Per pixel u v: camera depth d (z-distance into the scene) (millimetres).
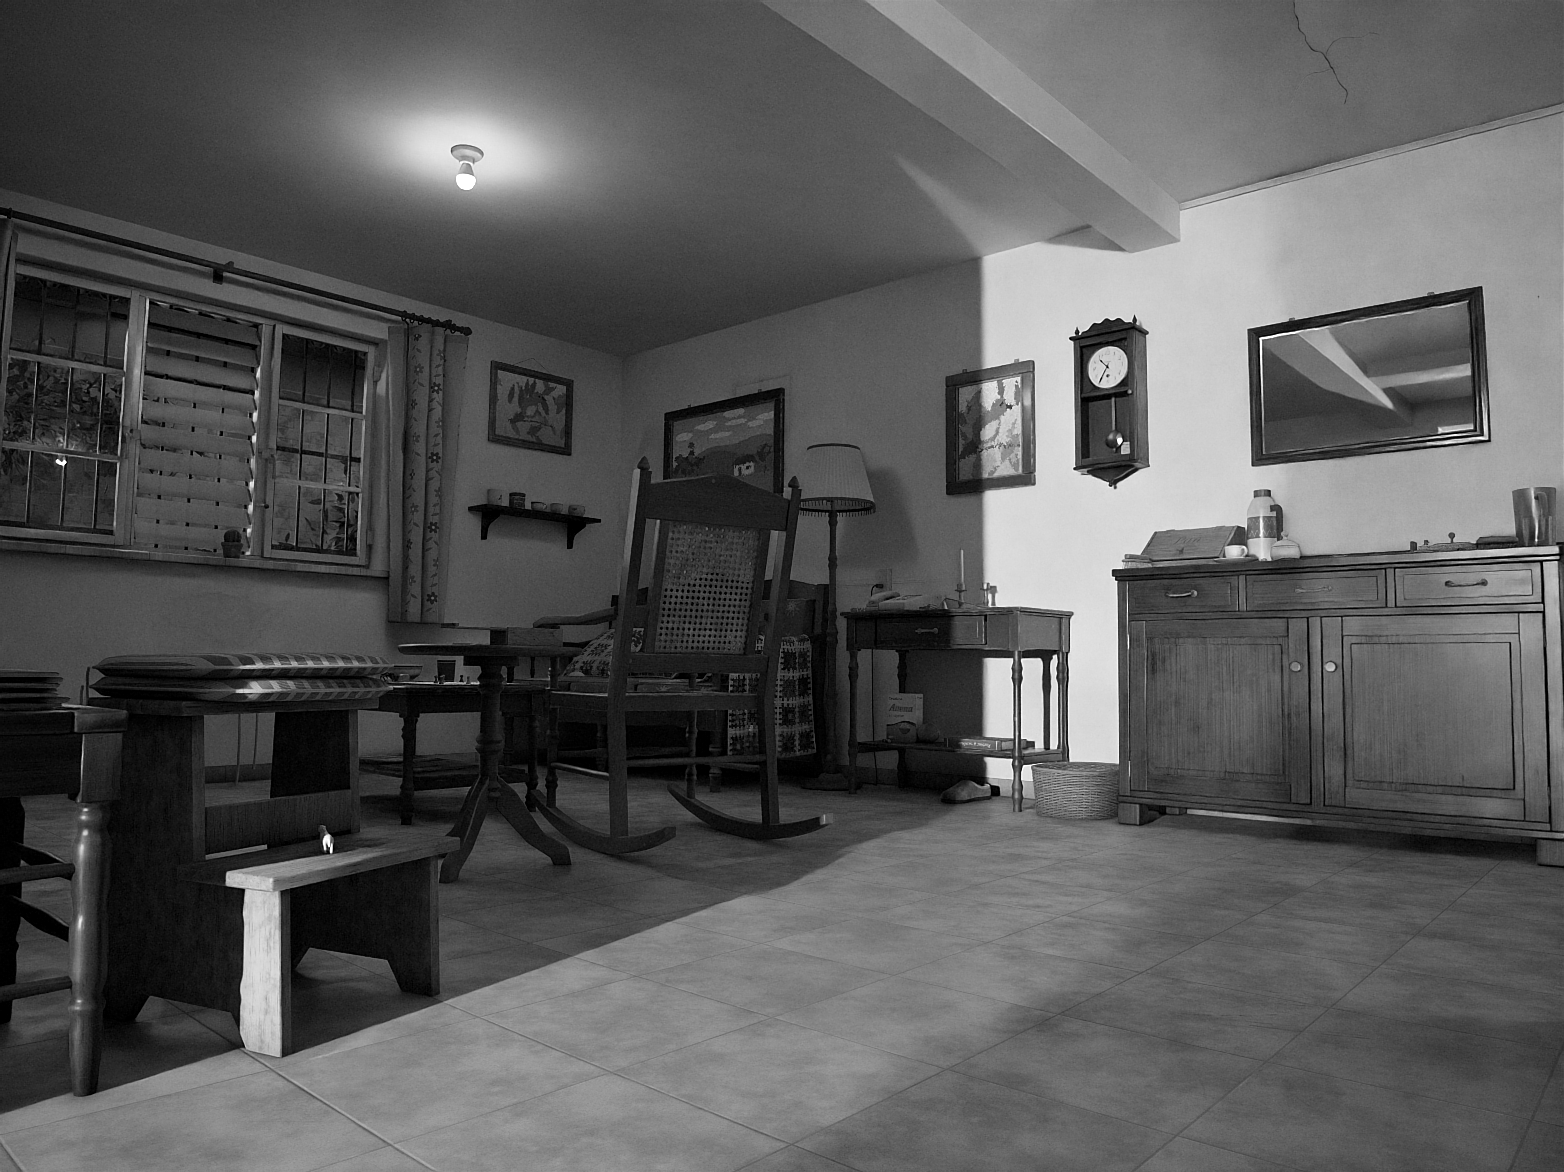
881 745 4387
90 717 1245
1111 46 3018
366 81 3242
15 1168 1045
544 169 3840
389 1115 1212
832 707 4664
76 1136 1125
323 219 4277
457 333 5418
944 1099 1285
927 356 4790
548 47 3063
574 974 1795
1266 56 3042
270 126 3516
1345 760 3165
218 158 3741
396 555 4979
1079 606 4229
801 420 5267
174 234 4419
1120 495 4143
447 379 5169
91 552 4084
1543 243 3246
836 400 5127
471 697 3608
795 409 5298
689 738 3574
